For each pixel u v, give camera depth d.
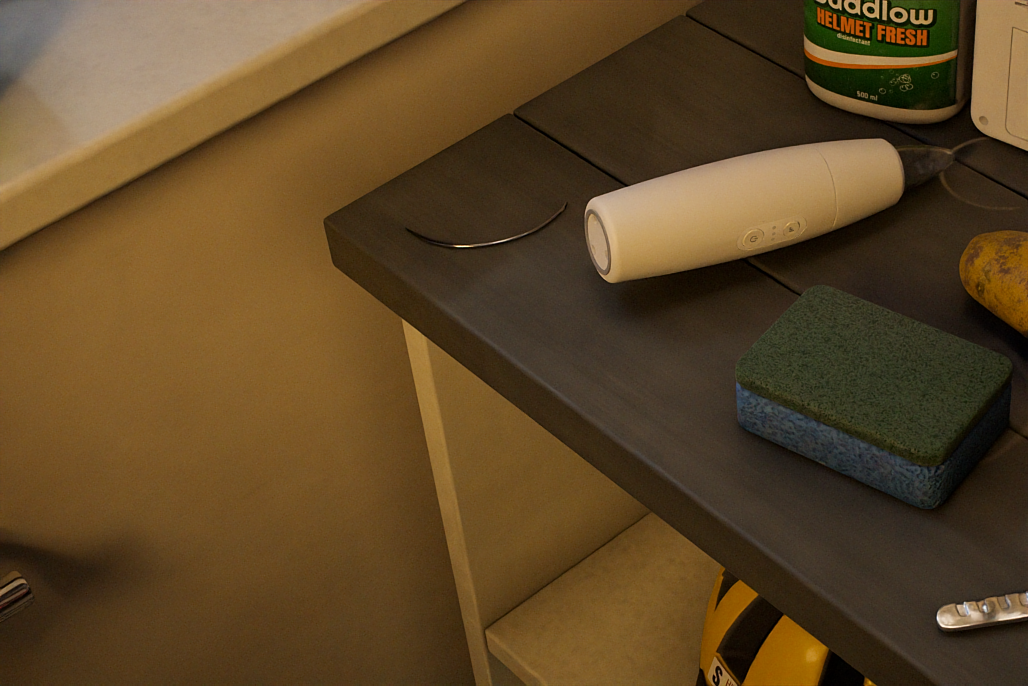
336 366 1.029
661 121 0.958
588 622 1.124
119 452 0.959
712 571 1.142
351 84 0.940
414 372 1.005
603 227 0.833
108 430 0.947
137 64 0.857
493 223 0.914
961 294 0.844
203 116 0.847
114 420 0.947
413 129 0.981
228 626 1.074
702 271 0.873
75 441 0.937
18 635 0.975
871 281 0.856
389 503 1.113
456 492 1.051
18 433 0.912
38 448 0.924
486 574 1.105
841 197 0.857
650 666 1.096
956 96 0.922
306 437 1.041
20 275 0.869
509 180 0.936
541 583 1.145
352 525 1.101
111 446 0.954
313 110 0.933
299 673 1.135
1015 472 0.766
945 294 0.845
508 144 0.957
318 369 1.022
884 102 0.927
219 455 1.005
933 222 0.881
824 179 0.853
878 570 0.737
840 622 0.730
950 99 0.920
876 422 0.748
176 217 0.910
